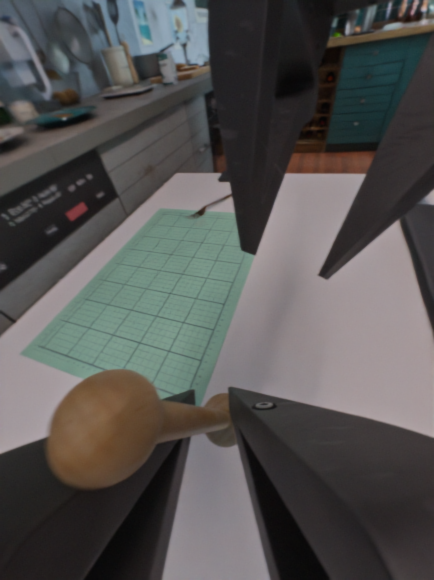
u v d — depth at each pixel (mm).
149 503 52
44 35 1004
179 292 390
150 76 1447
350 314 322
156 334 337
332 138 2459
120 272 448
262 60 59
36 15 966
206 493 213
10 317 491
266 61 61
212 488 214
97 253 509
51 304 415
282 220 504
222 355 304
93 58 1230
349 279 366
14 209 464
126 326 355
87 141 569
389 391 250
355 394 253
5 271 467
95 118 672
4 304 475
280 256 424
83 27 1075
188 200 630
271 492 53
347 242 59
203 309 358
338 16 2195
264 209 83
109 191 681
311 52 79
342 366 275
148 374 296
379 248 405
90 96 1213
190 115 1039
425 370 260
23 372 326
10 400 299
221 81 67
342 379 265
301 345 300
